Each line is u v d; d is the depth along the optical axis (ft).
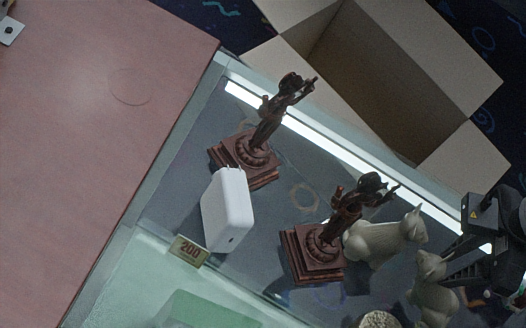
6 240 3.579
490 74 7.533
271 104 3.539
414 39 7.714
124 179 3.839
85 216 3.707
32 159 3.797
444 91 7.547
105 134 3.940
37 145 3.838
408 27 7.753
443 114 7.674
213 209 3.676
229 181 3.594
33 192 3.716
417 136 8.060
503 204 3.102
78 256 3.607
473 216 2.972
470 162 7.157
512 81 9.499
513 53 9.788
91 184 3.793
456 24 9.766
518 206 3.058
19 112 3.908
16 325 3.404
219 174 3.634
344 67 8.405
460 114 7.508
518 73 9.611
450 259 3.506
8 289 3.473
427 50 7.670
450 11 9.870
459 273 3.340
